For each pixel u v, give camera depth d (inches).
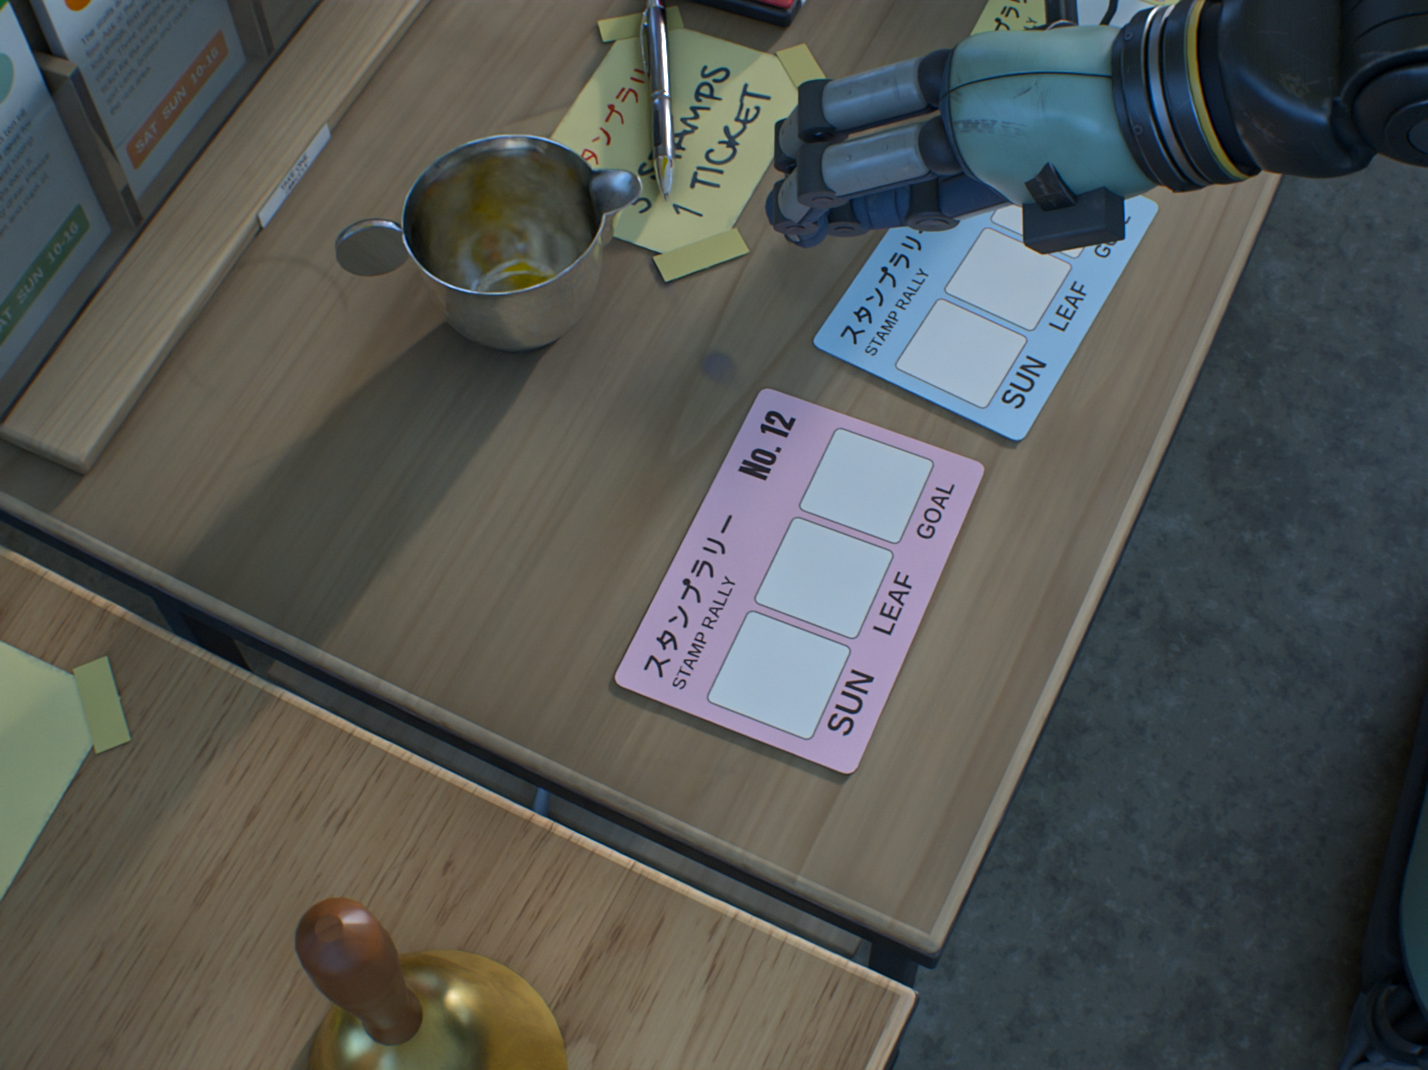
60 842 26.98
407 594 28.97
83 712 28.00
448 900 26.51
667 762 27.52
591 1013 25.66
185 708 28.05
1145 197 32.58
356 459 30.21
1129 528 29.47
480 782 48.71
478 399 30.74
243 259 32.32
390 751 27.67
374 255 29.29
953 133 22.64
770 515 29.50
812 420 30.36
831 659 28.25
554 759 27.57
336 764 27.57
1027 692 27.97
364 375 31.03
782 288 31.74
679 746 27.64
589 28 34.90
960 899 26.48
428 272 28.67
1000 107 22.16
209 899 26.53
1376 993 48.38
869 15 34.94
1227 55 20.89
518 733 27.78
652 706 27.97
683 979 25.89
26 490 30.05
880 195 26.46
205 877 26.70
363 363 31.15
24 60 28.02
